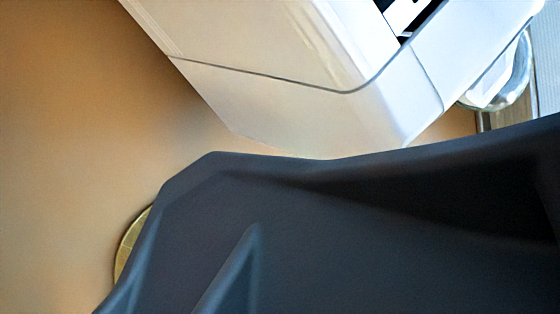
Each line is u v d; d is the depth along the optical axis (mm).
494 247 53
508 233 51
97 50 362
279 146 335
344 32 209
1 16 336
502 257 51
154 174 399
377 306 59
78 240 393
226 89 323
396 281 59
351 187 66
